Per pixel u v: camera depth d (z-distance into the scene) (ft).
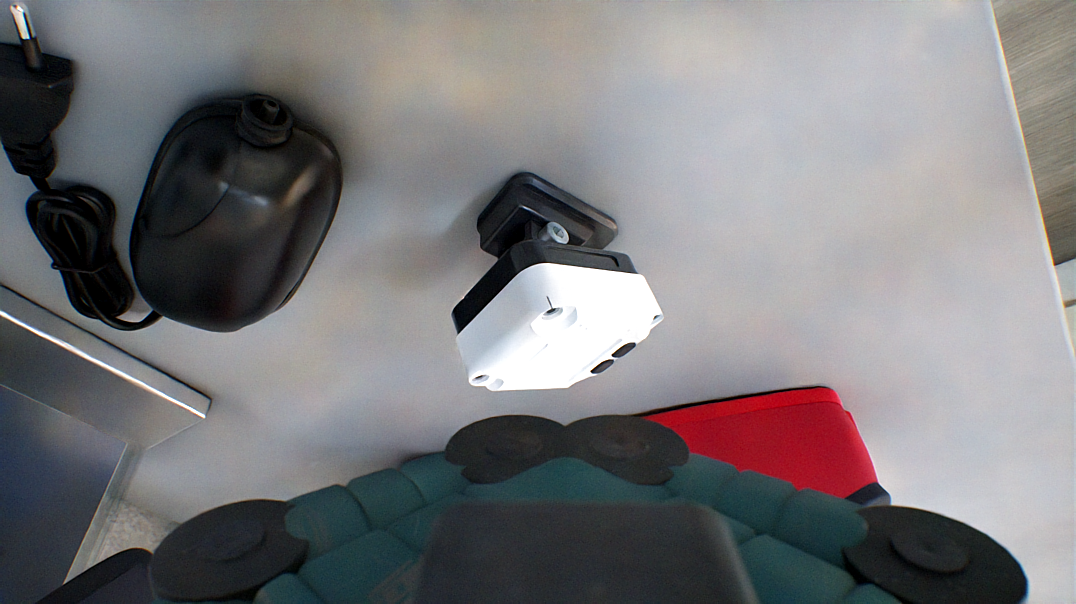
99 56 0.639
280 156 0.628
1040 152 4.019
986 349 0.940
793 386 1.010
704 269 0.834
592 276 0.635
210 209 0.625
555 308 0.590
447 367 0.988
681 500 0.247
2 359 0.925
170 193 0.638
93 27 0.618
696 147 0.704
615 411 1.066
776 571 0.206
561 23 0.609
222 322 0.742
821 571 0.209
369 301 0.885
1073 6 3.385
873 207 0.759
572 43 0.623
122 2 0.601
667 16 0.603
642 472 0.263
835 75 0.642
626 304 0.641
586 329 0.618
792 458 0.947
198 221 0.637
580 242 0.733
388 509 0.249
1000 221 0.771
